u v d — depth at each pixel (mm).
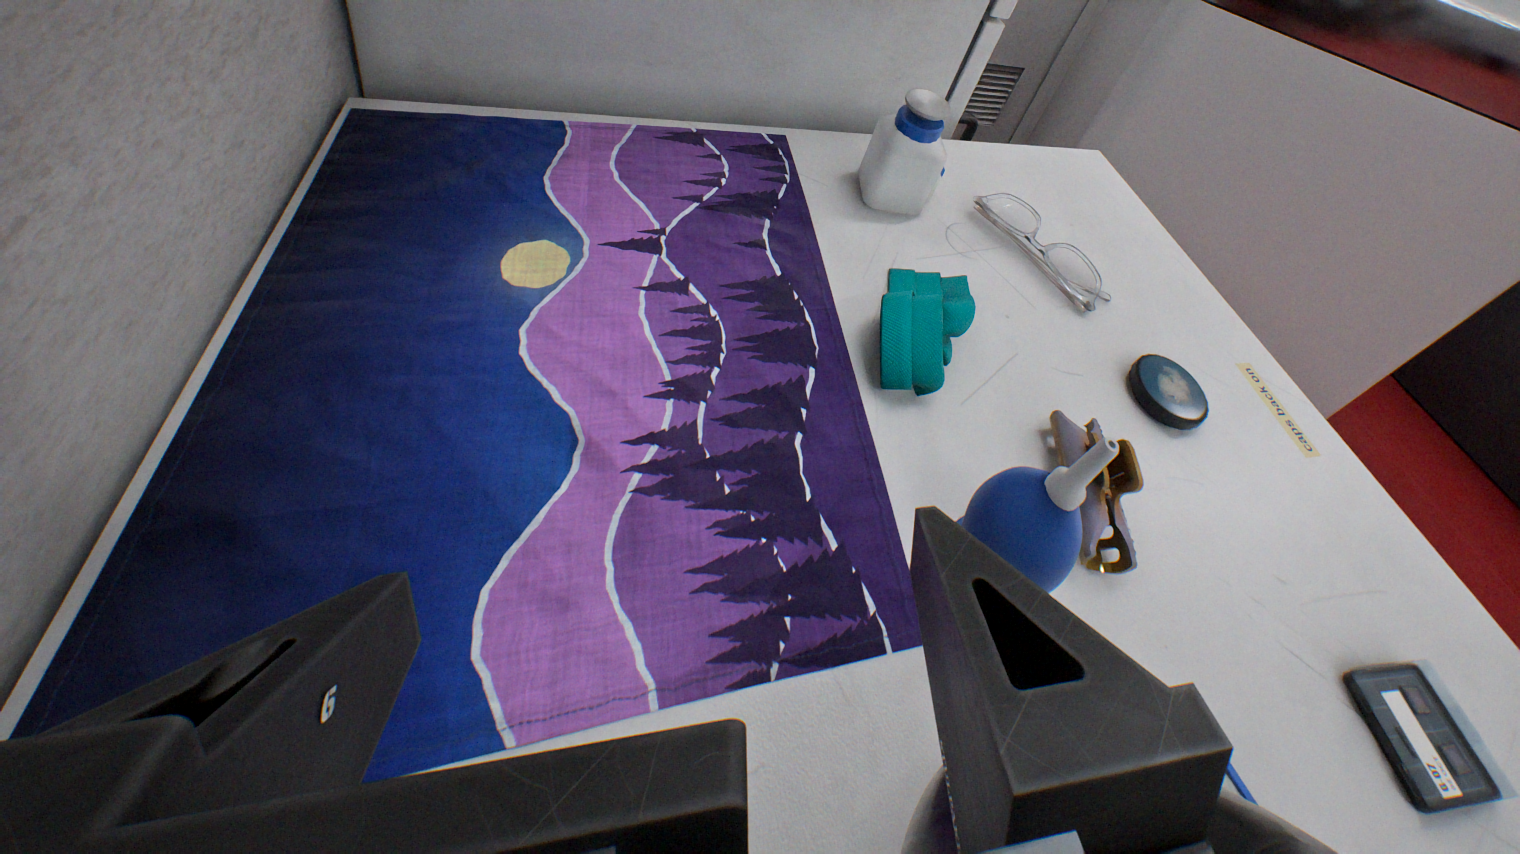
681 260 454
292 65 406
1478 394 1611
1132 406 470
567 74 552
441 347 357
